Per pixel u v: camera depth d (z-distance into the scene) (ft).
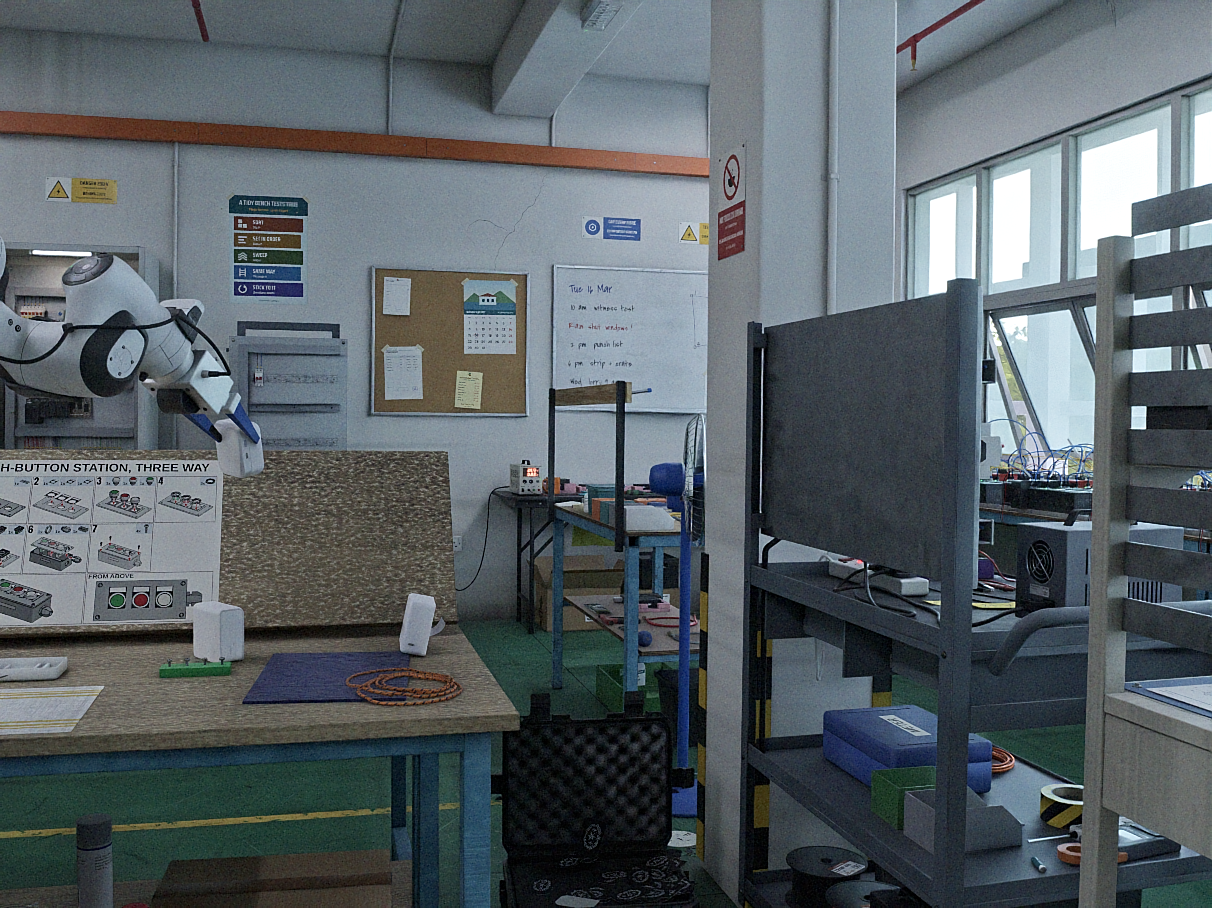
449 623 6.286
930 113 21.217
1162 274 4.540
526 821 8.668
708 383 9.355
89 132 18.930
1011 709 5.332
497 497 21.203
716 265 9.177
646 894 7.968
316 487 6.470
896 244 22.491
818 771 7.397
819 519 6.891
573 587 20.163
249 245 19.906
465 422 21.006
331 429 19.188
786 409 7.380
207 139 19.437
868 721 7.397
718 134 9.135
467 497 21.055
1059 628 5.412
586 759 8.764
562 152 21.089
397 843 8.604
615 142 21.603
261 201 19.936
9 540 5.916
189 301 5.047
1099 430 4.792
